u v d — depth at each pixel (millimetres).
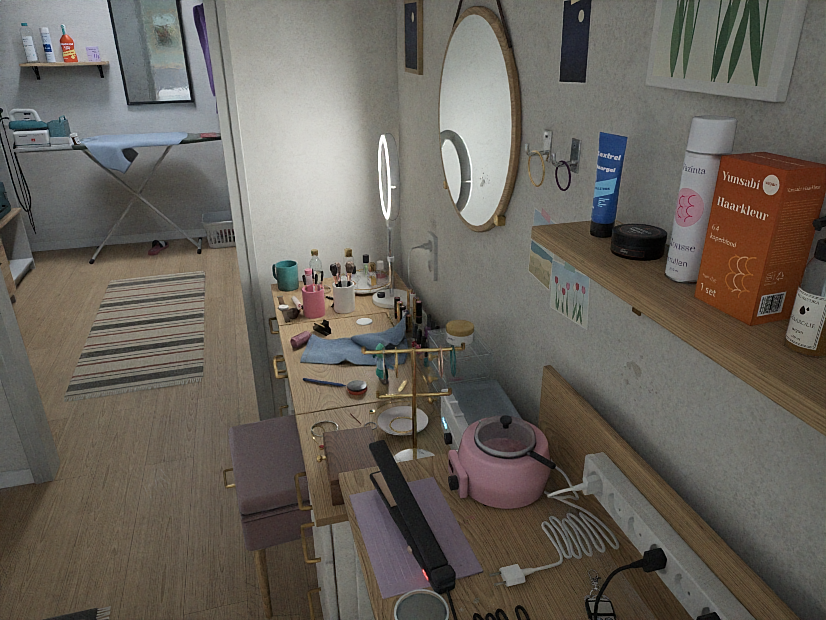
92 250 5149
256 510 1710
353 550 1301
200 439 2753
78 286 4424
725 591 786
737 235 660
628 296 767
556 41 1149
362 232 2452
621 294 781
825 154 651
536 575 978
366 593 1322
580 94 1092
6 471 2457
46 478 2499
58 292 4326
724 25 739
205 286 4398
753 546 821
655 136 911
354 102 2247
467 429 1168
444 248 1963
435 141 1918
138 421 2885
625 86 966
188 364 3362
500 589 955
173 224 5022
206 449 2687
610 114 1013
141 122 4974
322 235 2413
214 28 2028
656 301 724
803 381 559
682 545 856
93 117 4869
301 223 2372
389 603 933
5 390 2308
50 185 4978
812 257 682
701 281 719
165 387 3158
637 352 1022
